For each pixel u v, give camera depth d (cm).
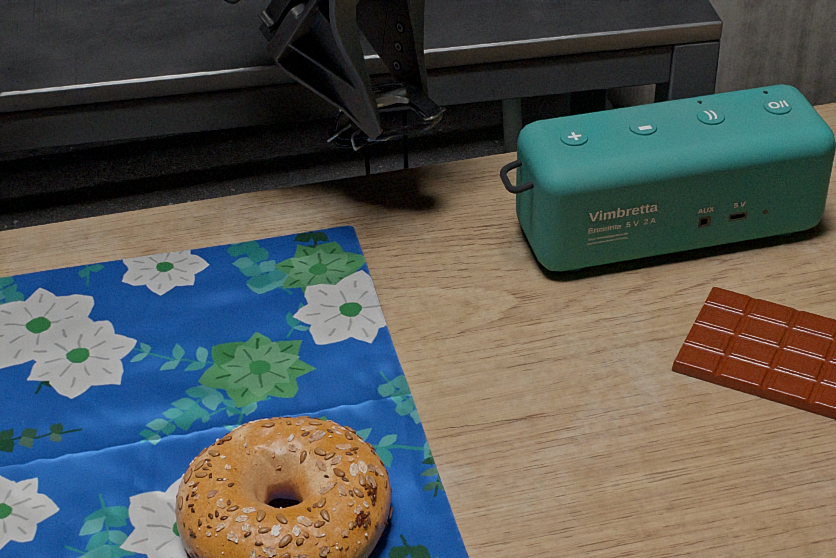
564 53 112.5
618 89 274.2
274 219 100.8
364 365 89.4
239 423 85.9
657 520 79.9
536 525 79.8
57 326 92.7
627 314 92.7
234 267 96.8
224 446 79.5
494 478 82.5
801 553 78.0
